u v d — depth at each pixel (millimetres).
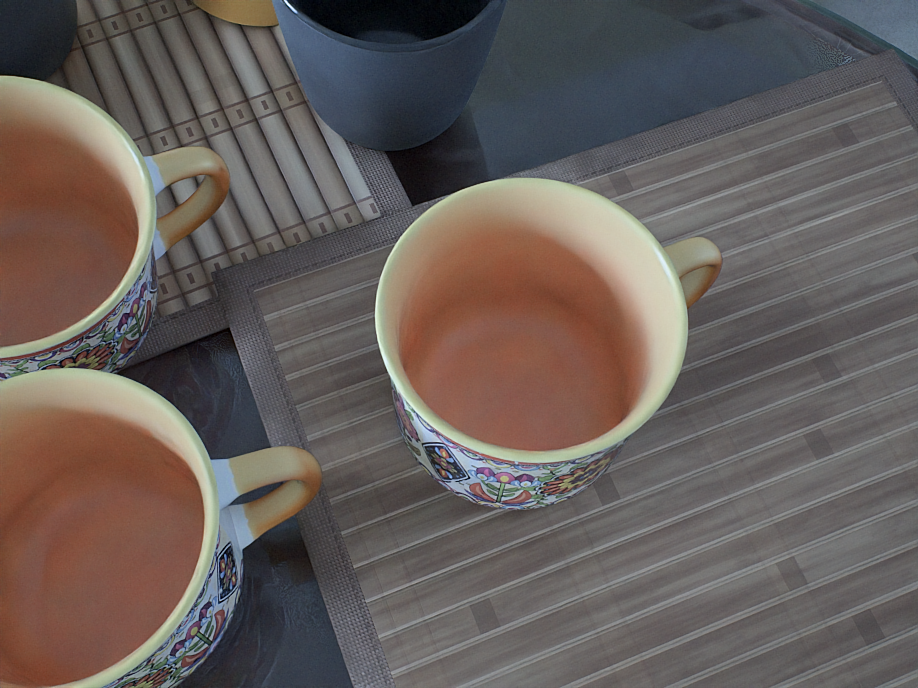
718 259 351
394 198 433
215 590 320
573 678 363
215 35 463
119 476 379
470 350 400
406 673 362
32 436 338
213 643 346
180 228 396
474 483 346
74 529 376
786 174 441
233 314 409
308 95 420
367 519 382
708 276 362
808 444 396
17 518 367
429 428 323
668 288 329
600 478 390
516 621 370
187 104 449
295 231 427
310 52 376
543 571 376
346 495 386
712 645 367
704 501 387
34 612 364
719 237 429
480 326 403
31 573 369
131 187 351
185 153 358
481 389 394
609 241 346
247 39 463
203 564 294
